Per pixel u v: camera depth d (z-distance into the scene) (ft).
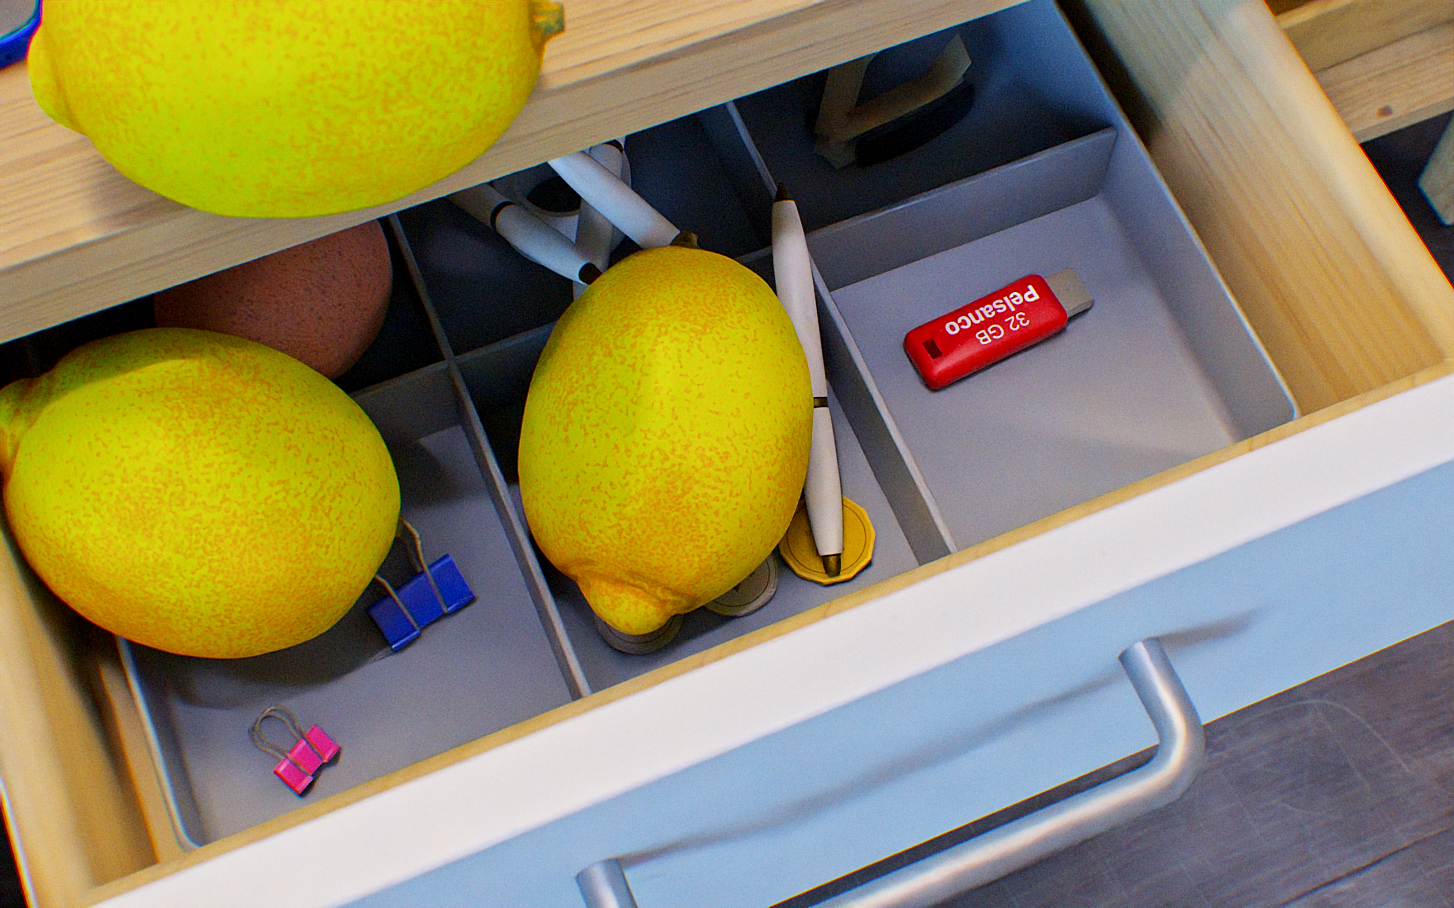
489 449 1.754
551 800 1.322
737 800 1.450
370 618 1.787
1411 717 3.815
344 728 1.754
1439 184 4.242
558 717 1.444
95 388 1.525
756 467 1.644
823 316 1.850
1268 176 1.774
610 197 1.769
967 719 1.515
